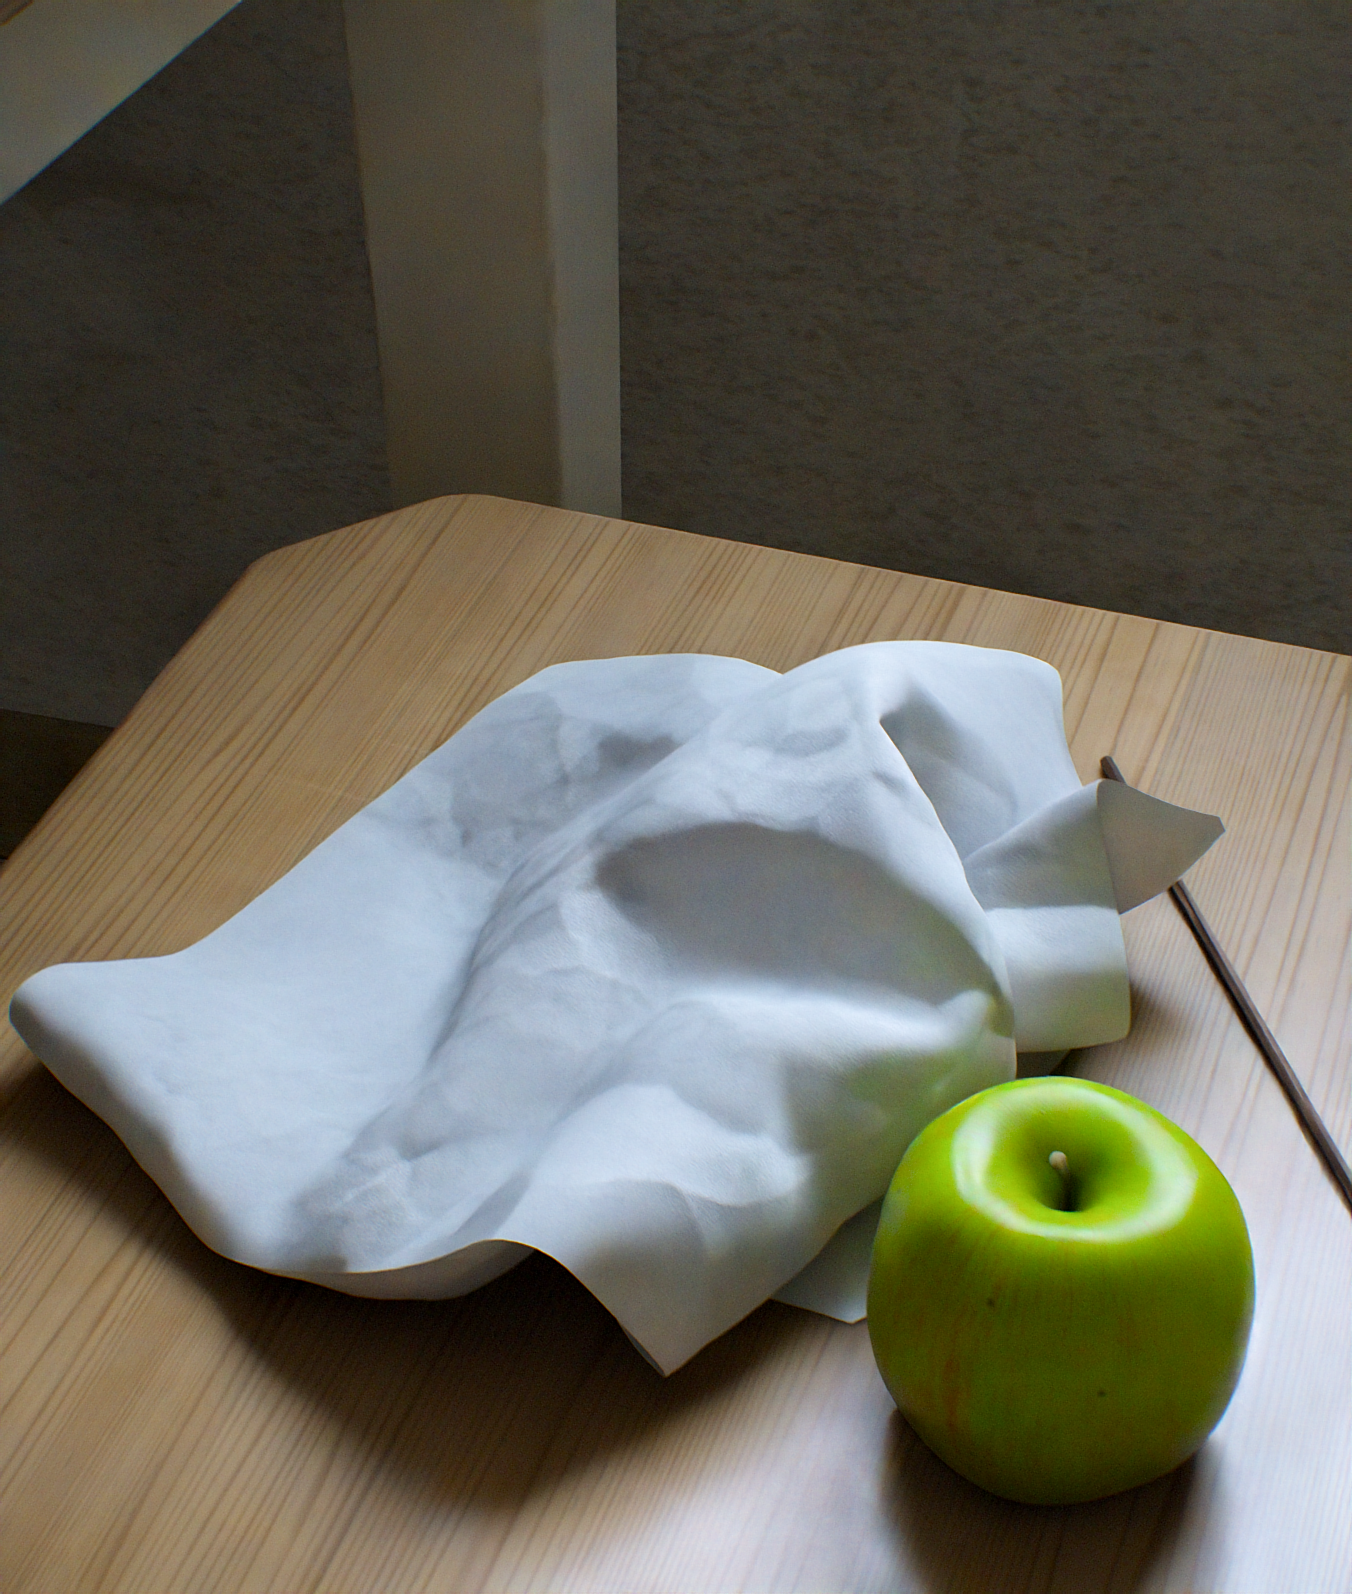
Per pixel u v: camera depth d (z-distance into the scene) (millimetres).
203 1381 669
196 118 1394
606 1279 641
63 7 736
